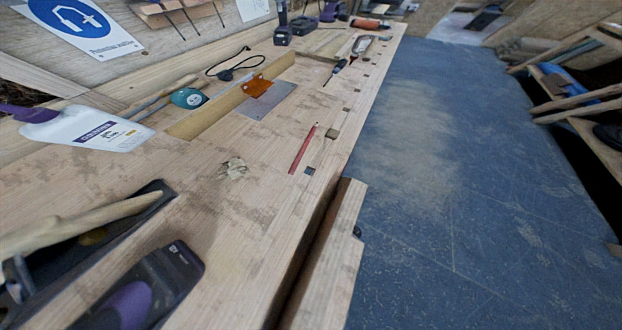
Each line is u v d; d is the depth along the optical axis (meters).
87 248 0.199
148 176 0.269
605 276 0.708
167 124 0.352
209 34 0.474
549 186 0.986
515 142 1.218
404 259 0.740
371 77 0.497
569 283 0.691
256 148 0.311
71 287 0.179
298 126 0.352
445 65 2.075
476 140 1.228
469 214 0.873
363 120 0.367
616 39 1.216
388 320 0.616
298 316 0.143
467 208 0.894
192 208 0.236
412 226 0.831
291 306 0.161
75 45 0.273
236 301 0.174
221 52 0.537
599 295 0.668
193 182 0.263
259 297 0.176
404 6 1.642
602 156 0.951
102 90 0.332
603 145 1.008
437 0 2.280
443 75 1.898
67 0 0.243
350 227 0.188
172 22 0.352
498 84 1.776
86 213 0.171
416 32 2.749
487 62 2.148
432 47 2.484
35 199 0.242
